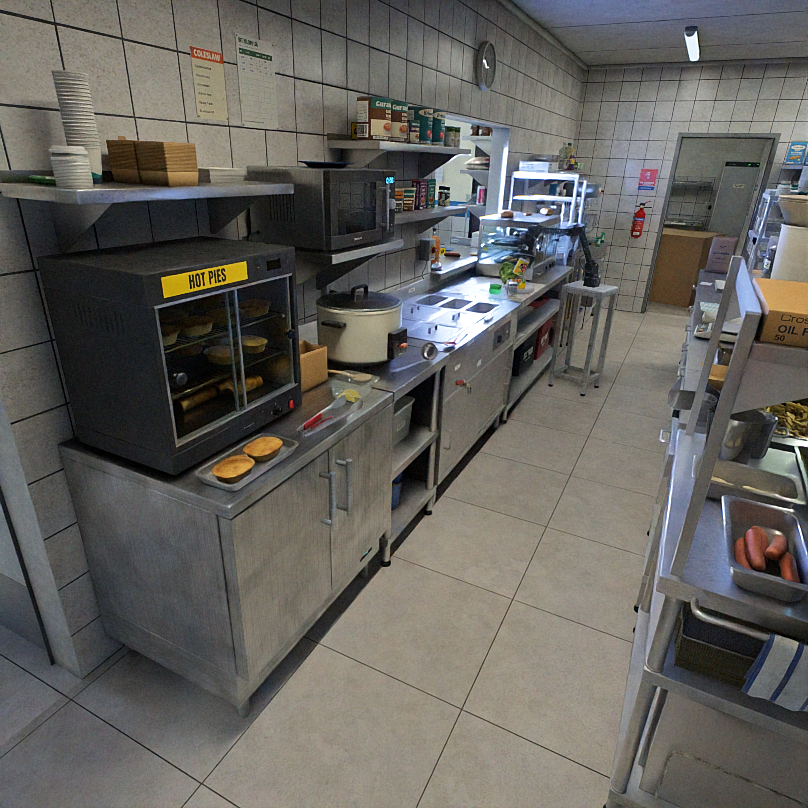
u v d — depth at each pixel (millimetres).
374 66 2781
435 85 3392
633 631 2269
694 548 1344
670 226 9150
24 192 1387
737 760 1410
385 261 3305
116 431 1584
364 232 2247
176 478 1550
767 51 5483
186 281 1425
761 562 1230
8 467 1666
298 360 1931
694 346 2878
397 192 2889
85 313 1456
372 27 2698
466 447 3301
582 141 6869
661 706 1542
